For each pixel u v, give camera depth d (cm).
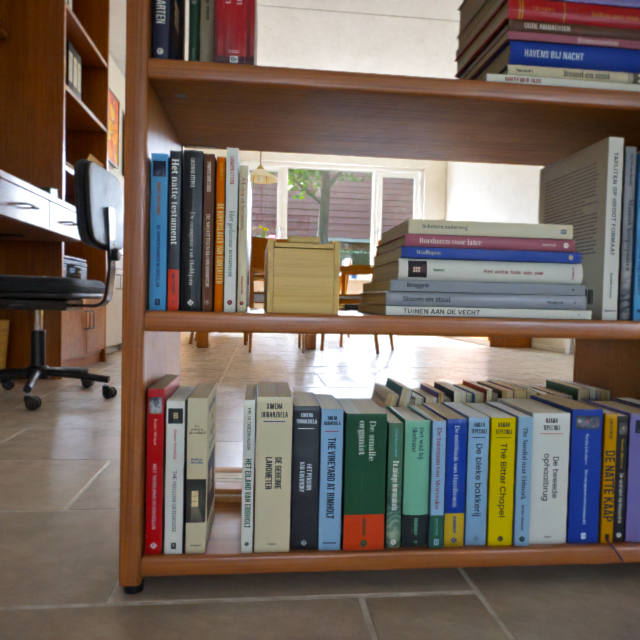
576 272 79.0
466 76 92.4
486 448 78.8
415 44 480.2
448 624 69.0
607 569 84.5
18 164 258.3
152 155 72.5
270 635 65.9
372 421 76.3
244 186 73.6
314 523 76.1
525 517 79.2
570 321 78.2
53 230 221.4
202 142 99.8
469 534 79.0
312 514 76.1
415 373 317.1
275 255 74.6
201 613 70.1
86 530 94.1
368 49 491.8
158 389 73.3
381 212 797.3
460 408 85.1
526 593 76.9
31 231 222.0
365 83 74.0
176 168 72.7
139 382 71.8
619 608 73.6
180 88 74.4
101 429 165.8
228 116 85.3
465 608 72.7
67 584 76.4
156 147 77.7
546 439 79.7
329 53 501.6
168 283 73.1
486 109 79.6
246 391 81.7
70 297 199.6
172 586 76.5
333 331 74.6
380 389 103.0
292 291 75.0
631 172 79.5
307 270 75.2
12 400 207.8
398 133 91.8
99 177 206.8
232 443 153.3
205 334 448.3
